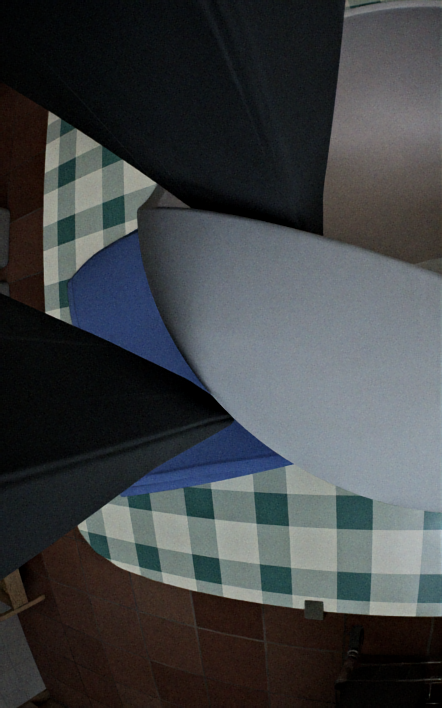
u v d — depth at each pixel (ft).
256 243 0.166
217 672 4.087
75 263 1.218
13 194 5.081
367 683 2.667
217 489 1.047
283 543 0.976
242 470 0.993
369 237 0.391
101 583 4.755
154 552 1.155
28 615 5.712
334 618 3.451
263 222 0.166
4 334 0.165
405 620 3.149
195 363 0.212
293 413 0.170
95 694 5.217
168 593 4.281
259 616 3.797
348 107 0.377
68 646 5.312
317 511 0.935
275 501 0.979
